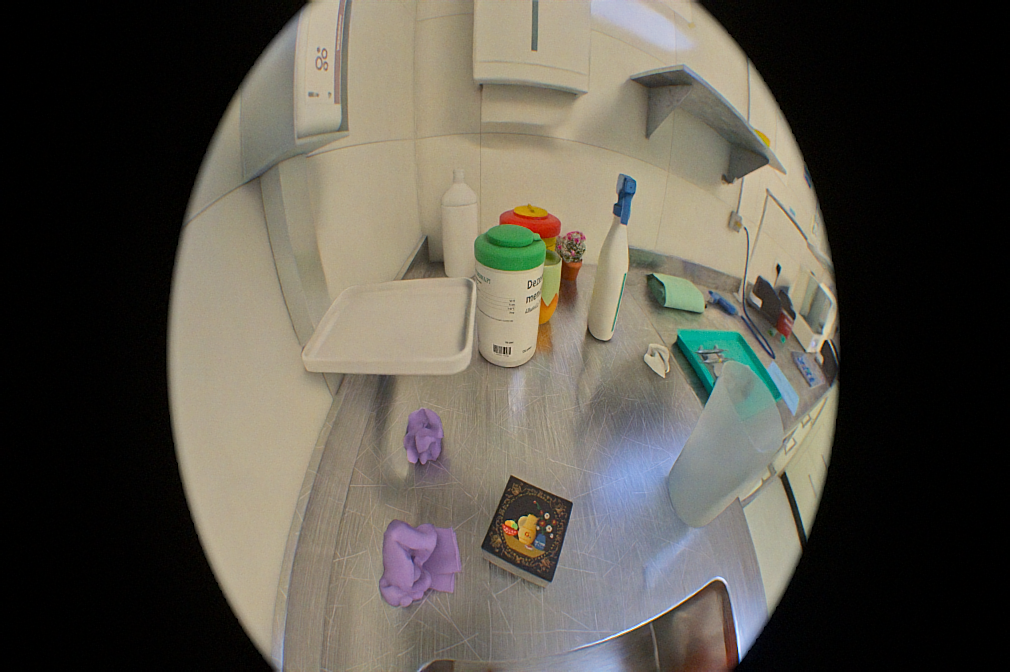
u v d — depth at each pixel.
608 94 0.468
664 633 0.240
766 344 0.520
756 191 0.518
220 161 0.055
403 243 0.525
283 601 0.098
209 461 0.067
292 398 0.185
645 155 0.550
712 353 0.445
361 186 0.306
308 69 0.076
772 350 0.498
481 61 0.359
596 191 0.621
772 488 0.906
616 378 0.407
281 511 0.144
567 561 0.221
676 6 0.230
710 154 0.502
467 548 0.230
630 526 0.240
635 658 0.243
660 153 0.539
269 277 0.147
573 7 0.275
